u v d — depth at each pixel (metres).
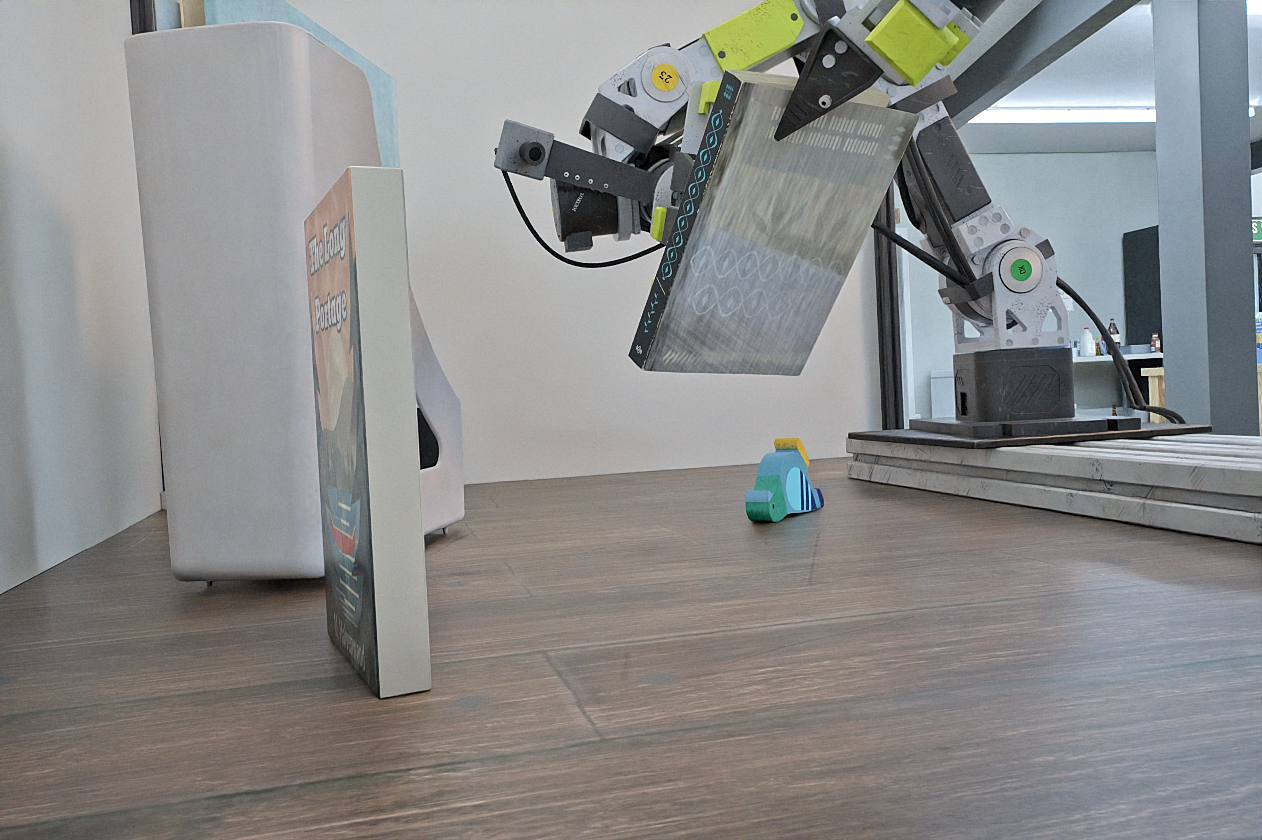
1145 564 0.507
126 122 0.988
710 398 1.216
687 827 0.232
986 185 9.205
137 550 0.745
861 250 1.262
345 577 0.389
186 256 0.540
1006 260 0.836
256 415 0.538
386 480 0.343
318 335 0.417
